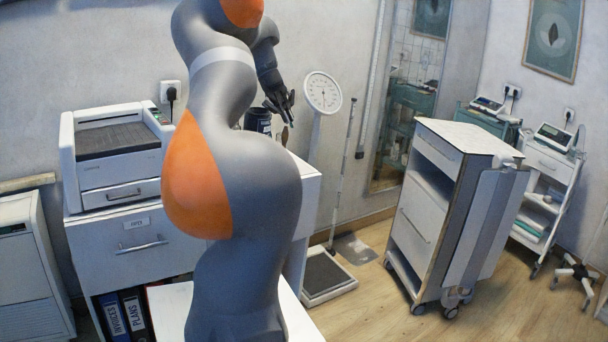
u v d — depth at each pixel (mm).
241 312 596
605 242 1880
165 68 1241
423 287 1592
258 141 547
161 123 945
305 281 1767
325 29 1615
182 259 1057
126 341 1100
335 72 1756
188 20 680
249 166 514
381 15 1771
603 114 1816
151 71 1211
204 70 601
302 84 1572
